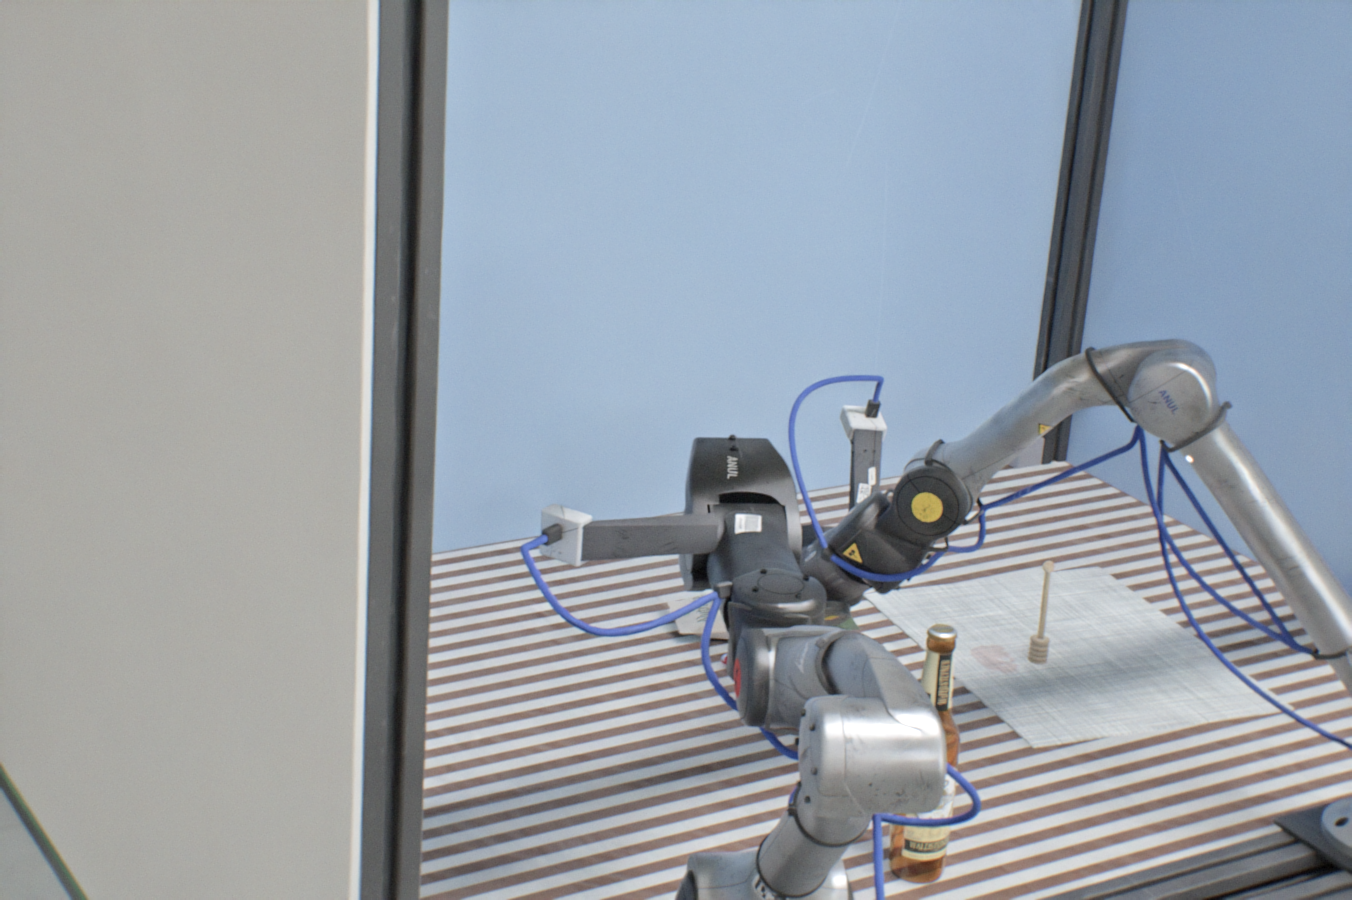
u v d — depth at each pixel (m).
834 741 1.294
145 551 1.625
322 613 1.351
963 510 1.984
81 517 1.748
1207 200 2.674
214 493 1.486
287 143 1.306
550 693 2.246
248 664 1.471
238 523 1.455
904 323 2.781
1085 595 2.550
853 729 1.299
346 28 1.216
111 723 1.747
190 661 1.570
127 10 1.509
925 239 2.755
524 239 2.469
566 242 2.497
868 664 1.353
